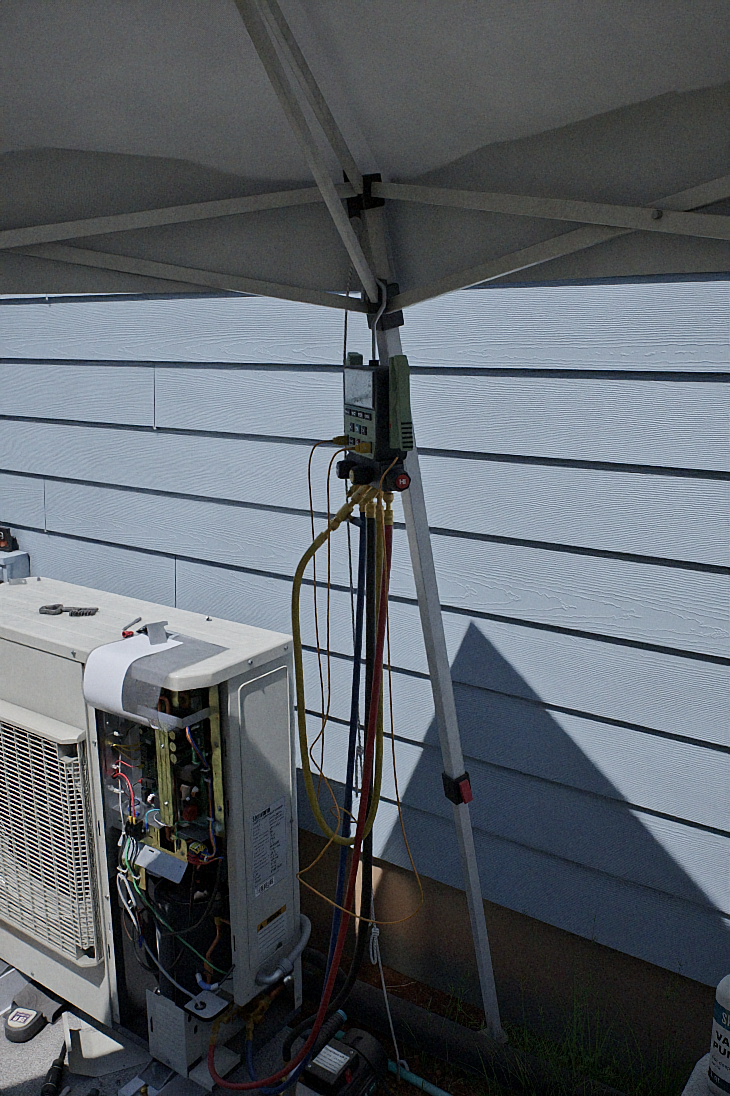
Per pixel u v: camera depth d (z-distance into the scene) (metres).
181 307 2.443
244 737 1.977
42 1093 2.153
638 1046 2.086
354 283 1.527
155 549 2.676
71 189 1.298
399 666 2.241
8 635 2.158
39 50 1.086
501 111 1.170
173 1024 2.081
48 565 3.001
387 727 2.301
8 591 2.436
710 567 1.772
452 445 2.037
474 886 2.037
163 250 1.373
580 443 1.866
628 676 1.908
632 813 1.966
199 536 2.565
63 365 2.773
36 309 2.794
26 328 2.834
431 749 2.246
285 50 1.123
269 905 2.126
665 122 1.012
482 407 1.983
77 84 1.157
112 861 2.144
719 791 1.841
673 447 1.760
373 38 1.124
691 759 1.865
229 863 2.021
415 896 2.387
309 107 1.305
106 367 2.663
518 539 2.000
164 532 2.645
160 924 2.174
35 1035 2.376
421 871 2.327
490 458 2.000
